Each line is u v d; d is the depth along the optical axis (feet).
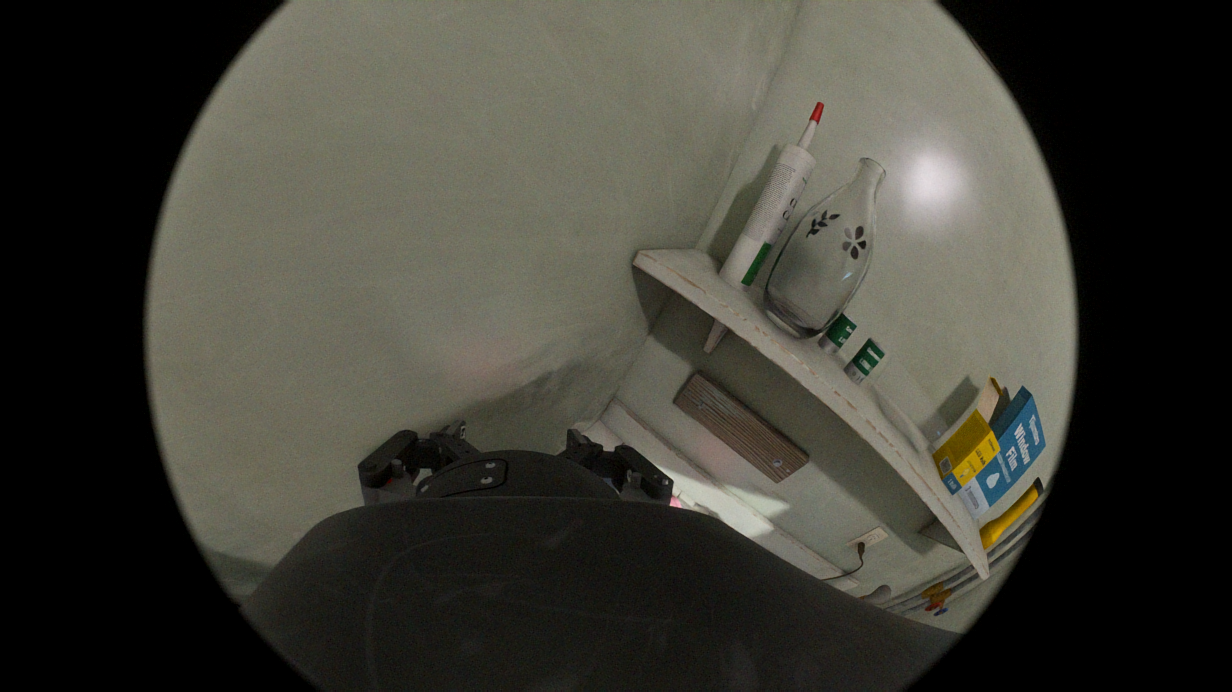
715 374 1.687
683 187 0.964
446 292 0.493
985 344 0.422
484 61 0.235
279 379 0.221
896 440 0.565
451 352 0.600
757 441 1.530
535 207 0.539
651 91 0.507
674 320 1.768
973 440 0.339
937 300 0.667
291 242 0.176
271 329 0.188
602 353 1.428
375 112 0.178
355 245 0.280
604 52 0.346
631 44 0.359
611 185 0.670
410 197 0.316
